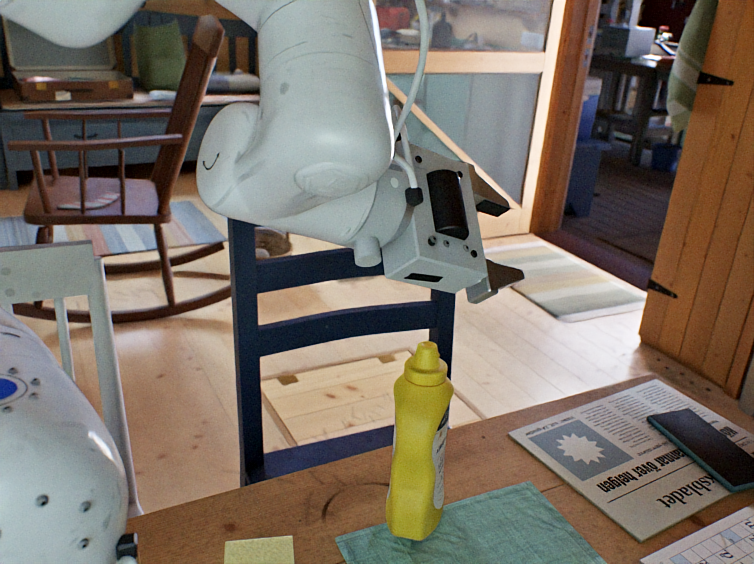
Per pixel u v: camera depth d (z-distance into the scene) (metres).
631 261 3.523
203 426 2.040
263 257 2.870
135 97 4.129
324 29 0.381
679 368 2.541
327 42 0.378
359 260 0.486
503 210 0.613
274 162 0.380
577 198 4.072
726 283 2.328
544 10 3.300
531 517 0.717
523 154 3.780
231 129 0.423
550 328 2.772
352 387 2.284
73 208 2.422
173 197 4.006
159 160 2.822
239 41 4.800
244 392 1.143
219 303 2.788
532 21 3.612
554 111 3.555
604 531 0.707
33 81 3.751
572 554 0.674
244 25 4.737
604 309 2.958
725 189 2.279
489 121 3.403
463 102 3.501
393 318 1.241
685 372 2.517
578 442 0.836
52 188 2.612
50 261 0.946
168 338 2.503
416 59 3.071
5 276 0.928
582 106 3.922
